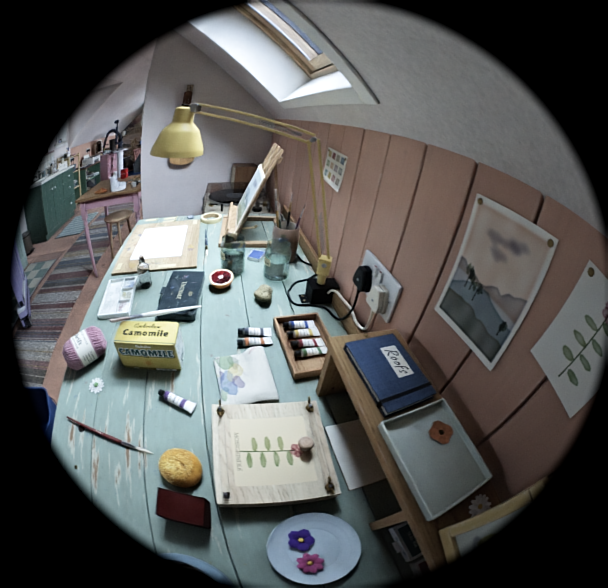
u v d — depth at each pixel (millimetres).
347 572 228
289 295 779
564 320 197
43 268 1823
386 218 543
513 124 176
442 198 383
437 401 346
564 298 198
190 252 888
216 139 1586
